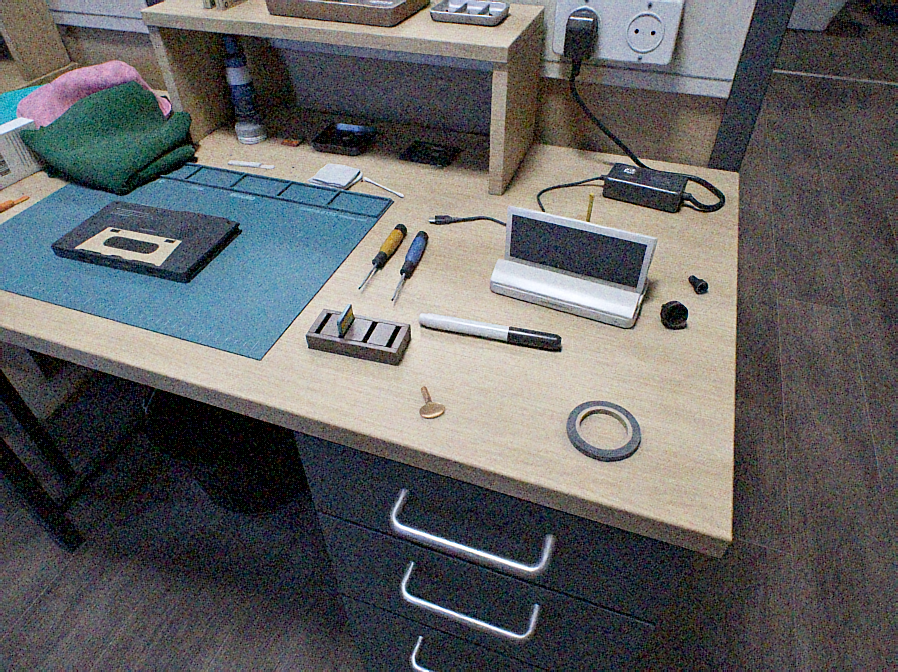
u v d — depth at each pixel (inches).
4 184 31.21
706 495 17.27
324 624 43.53
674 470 17.91
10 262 26.16
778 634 42.59
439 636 28.43
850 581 45.35
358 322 22.03
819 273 73.90
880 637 42.32
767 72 28.48
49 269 25.73
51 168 32.49
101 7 38.94
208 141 35.12
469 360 21.45
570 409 19.72
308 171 32.19
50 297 24.30
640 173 29.28
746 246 78.37
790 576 45.71
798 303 69.69
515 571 18.61
